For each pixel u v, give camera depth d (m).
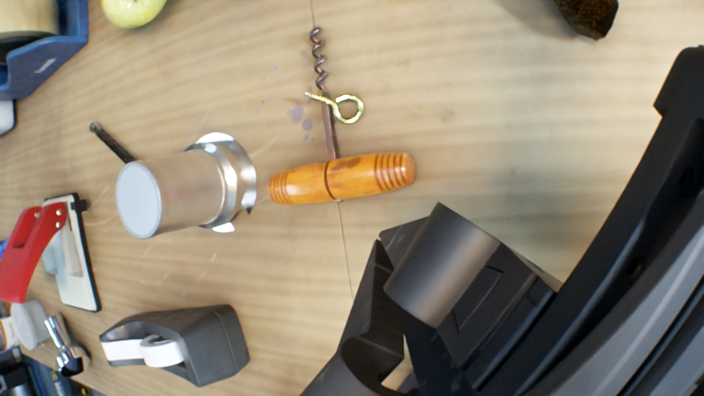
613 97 0.247
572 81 0.257
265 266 0.381
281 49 0.340
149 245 0.444
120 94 0.431
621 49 0.238
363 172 0.299
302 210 0.356
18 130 0.568
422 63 0.297
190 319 0.379
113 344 0.415
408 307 0.082
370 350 0.097
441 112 0.298
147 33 0.401
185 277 0.427
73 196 0.489
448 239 0.080
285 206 0.362
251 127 0.363
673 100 0.054
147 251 0.447
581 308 0.056
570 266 0.278
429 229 0.084
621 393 0.065
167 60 0.393
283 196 0.331
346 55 0.319
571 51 0.253
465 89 0.288
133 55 0.414
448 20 0.284
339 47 0.320
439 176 0.306
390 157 0.296
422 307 0.081
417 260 0.083
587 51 0.249
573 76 0.256
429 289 0.081
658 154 0.054
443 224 0.082
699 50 0.053
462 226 0.079
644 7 0.224
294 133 0.347
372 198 0.330
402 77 0.305
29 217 0.492
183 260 0.424
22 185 0.584
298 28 0.330
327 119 0.320
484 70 0.280
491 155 0.289
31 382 1.953
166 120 0.404
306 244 0.360
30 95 0.535
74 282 0.511
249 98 0.359
